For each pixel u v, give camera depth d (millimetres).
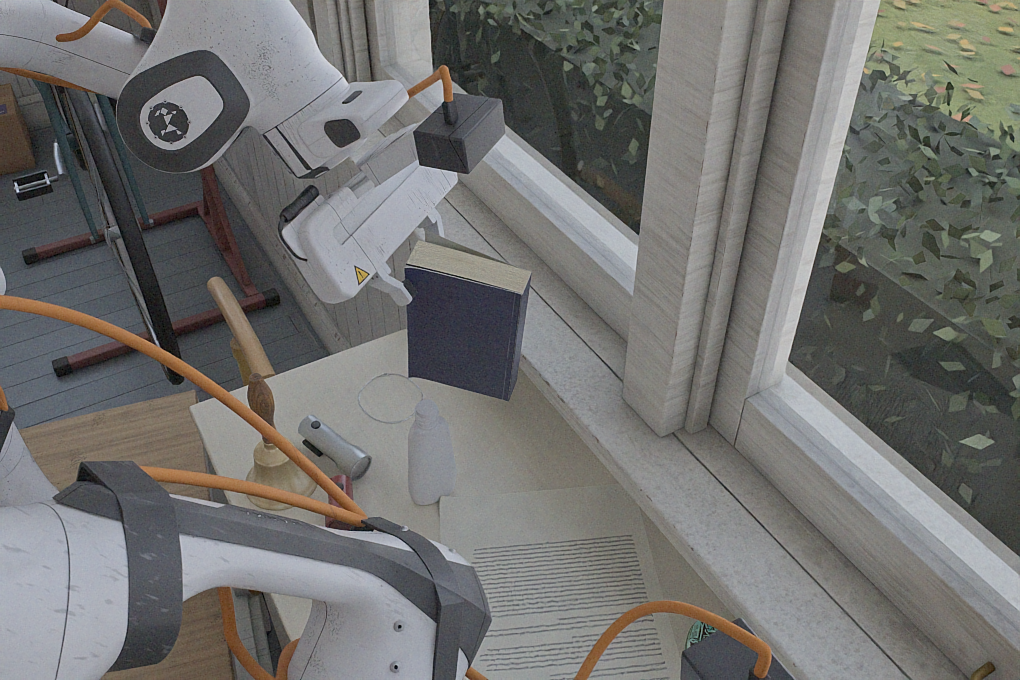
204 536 409
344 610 486
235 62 726
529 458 1040
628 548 944
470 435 1067
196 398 1299
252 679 1458
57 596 352
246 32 717
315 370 1152
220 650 998
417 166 854
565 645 861
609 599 898
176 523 400
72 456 1214
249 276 2520
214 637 1010
